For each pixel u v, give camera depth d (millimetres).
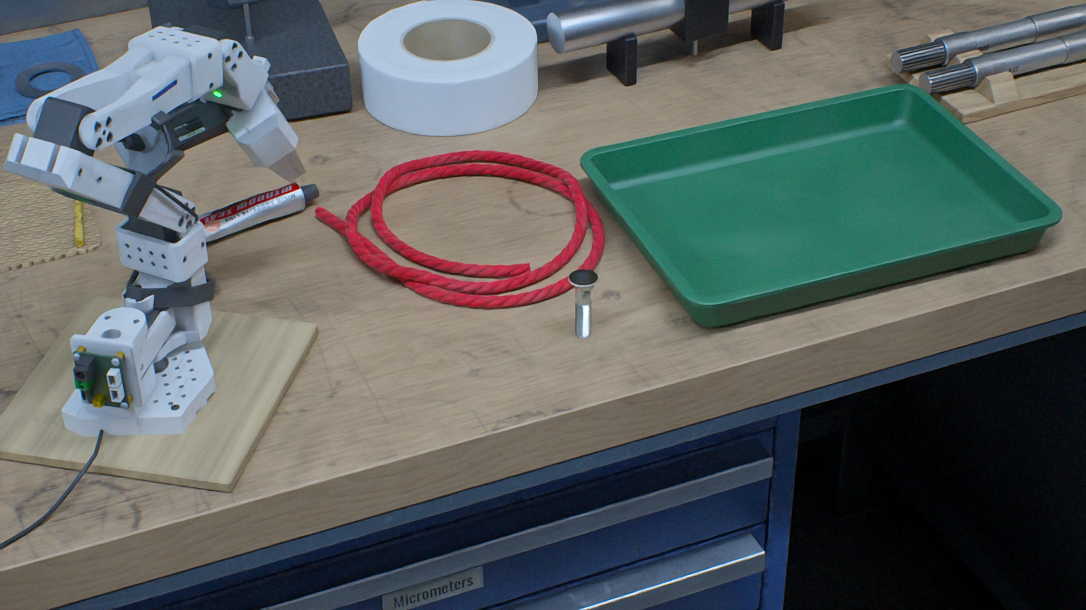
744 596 1487
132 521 1144
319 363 1274
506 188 1459
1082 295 1366
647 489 1341
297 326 1294
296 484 1169
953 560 2351
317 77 1533
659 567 1415
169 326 1217
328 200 1450
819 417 2337
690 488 1350
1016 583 2079
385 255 1366
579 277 1264
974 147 1433
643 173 1455
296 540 1193
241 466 1175
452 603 1356
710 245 1377
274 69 1529
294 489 1167
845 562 2376
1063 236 1383
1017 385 2088
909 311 1309
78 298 1346
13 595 1125
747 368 1268
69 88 1112
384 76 1515
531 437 1223
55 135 1078
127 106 1095
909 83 1582
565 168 1482
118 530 1137
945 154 1469
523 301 1320
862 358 1309
